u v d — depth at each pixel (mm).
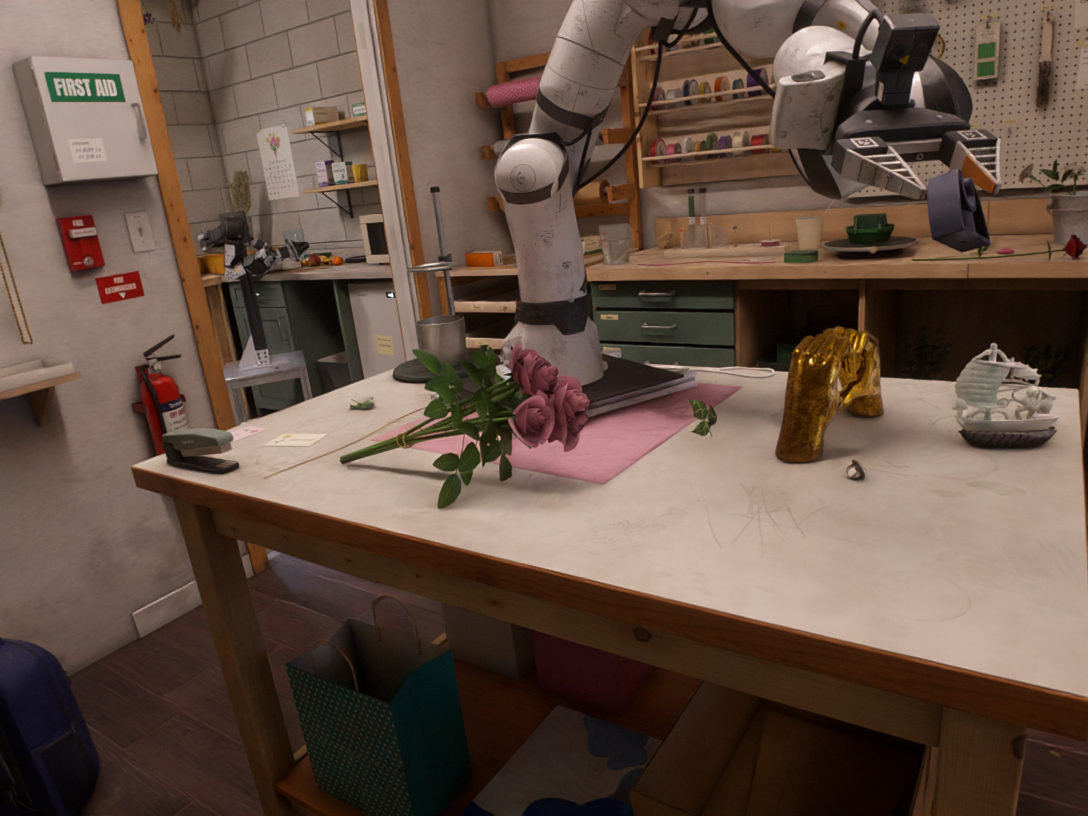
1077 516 725
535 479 960
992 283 2145
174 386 2244
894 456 912
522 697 1511
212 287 4257
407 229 3150
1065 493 773
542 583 745
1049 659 534
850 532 745
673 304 2703
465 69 3361
